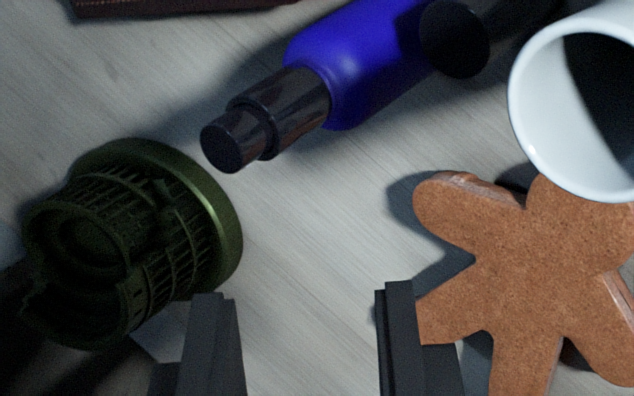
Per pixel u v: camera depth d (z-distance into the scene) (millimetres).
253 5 373
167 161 459
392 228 423
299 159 430
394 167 405
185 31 426
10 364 881
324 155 421
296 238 456
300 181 436
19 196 554
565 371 413
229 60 422
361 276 447
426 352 189
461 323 401
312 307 475
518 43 317
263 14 399
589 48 216
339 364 486
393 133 396
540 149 203
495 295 384
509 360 398
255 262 479
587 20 182
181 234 451
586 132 211
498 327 392
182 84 443
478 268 382
